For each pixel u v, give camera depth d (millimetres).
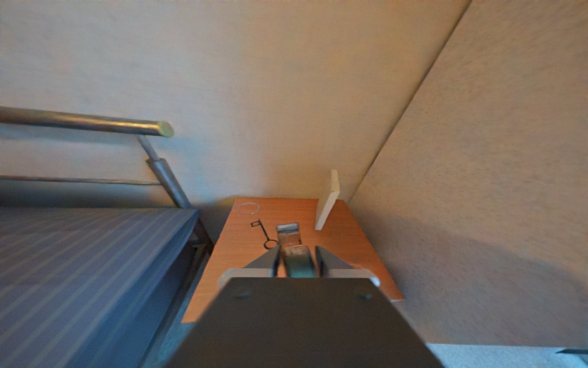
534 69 201
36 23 266
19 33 272
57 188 519
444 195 299
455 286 273
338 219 532
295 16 288
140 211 382
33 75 313
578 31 173
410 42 330
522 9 215
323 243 432
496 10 242
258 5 274
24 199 540
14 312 197
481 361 592
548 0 194
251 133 443
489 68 246
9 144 404
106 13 265
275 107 399
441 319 291
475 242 249
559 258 176
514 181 213
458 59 290
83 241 283
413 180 369
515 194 211
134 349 347
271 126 433
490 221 234
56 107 356
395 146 432
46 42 283
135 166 486
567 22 180
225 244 392
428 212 328
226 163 509
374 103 414
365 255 413
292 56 329
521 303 200
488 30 250
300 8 281
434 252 311
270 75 349
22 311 200
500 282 220
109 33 282
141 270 293
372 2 284
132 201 595
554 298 177
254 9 277
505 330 212
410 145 383
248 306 55
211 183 566
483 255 239
